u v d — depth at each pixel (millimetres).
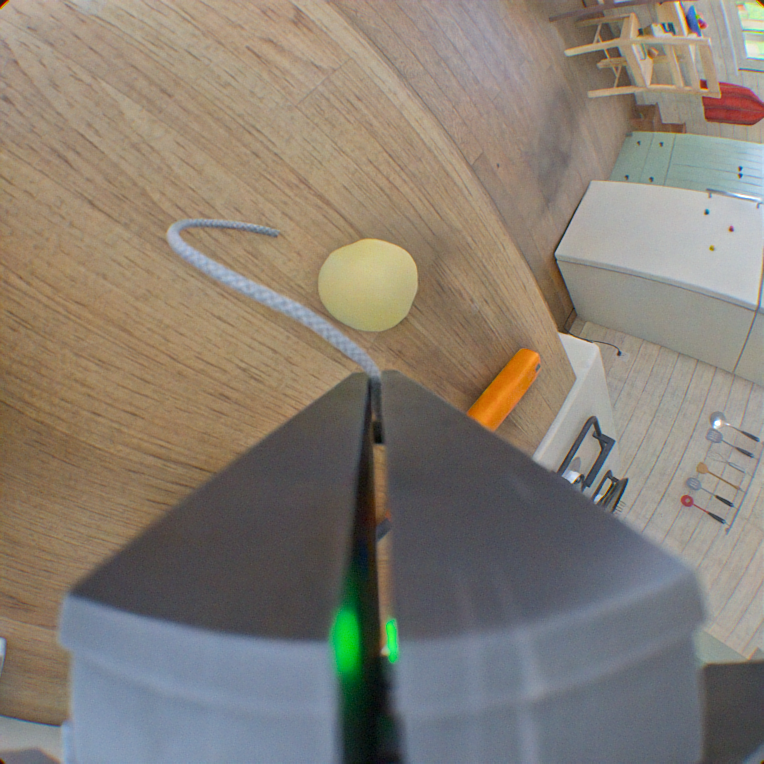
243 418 155
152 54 70
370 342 182
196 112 92
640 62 1042
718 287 1023
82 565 121
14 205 64
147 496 137
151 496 138
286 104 110
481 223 195
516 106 1247
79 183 78
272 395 160
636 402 1750
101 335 104
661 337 1644
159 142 90
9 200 62
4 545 90
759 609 752
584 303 1977
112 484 124
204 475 152
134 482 131
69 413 104
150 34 64
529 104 1284
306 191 132
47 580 108
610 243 1508
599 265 1543
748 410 1213
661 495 1439
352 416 62
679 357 1635
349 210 147
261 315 143
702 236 1129
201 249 117
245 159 112
